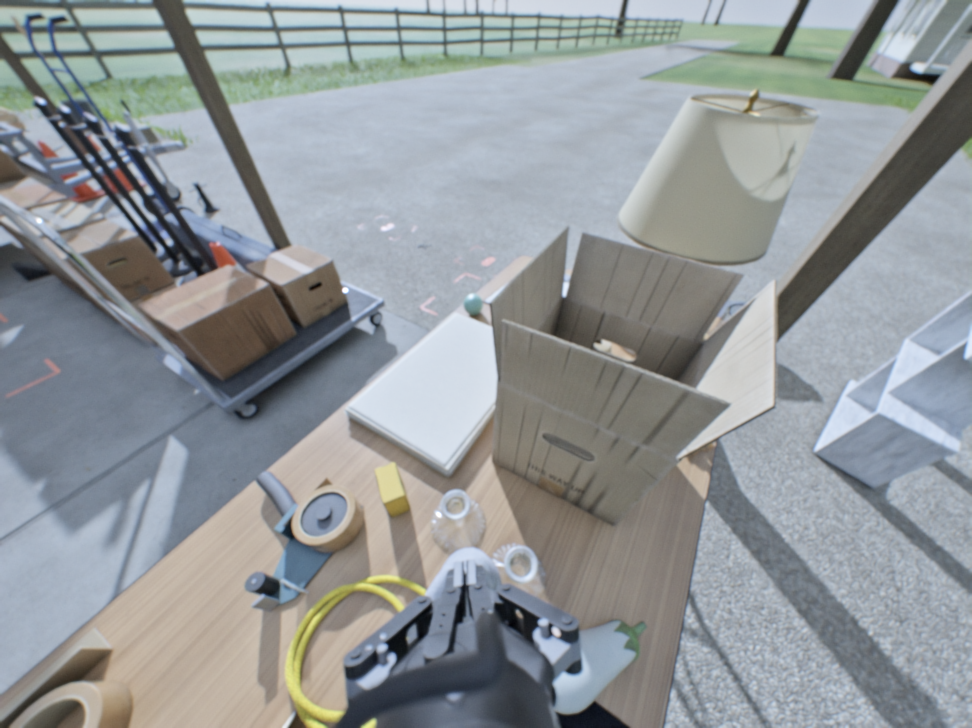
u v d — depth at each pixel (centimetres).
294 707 42.8
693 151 60.1
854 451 142.8
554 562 55.0
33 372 174.5
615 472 47.7
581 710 39.9
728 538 129.2
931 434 123.5
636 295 55.2
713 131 57.2
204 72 165.3
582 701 39.1
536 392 44.4
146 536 123.4
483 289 107.9
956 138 63.5
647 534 58.4
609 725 42.3
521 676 12.6
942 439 122.2
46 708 39.1
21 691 43.1
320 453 67.0
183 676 44.5
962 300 142.6
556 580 53.3
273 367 159.2
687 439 36.4
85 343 190.0
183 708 42.5
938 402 127.0
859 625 111.7
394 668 15.8
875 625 111.9
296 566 53.1
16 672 97.8
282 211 316.7
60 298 217.1
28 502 130.3
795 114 62.9
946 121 62.9
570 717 42.7
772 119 53.4
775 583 119.3
